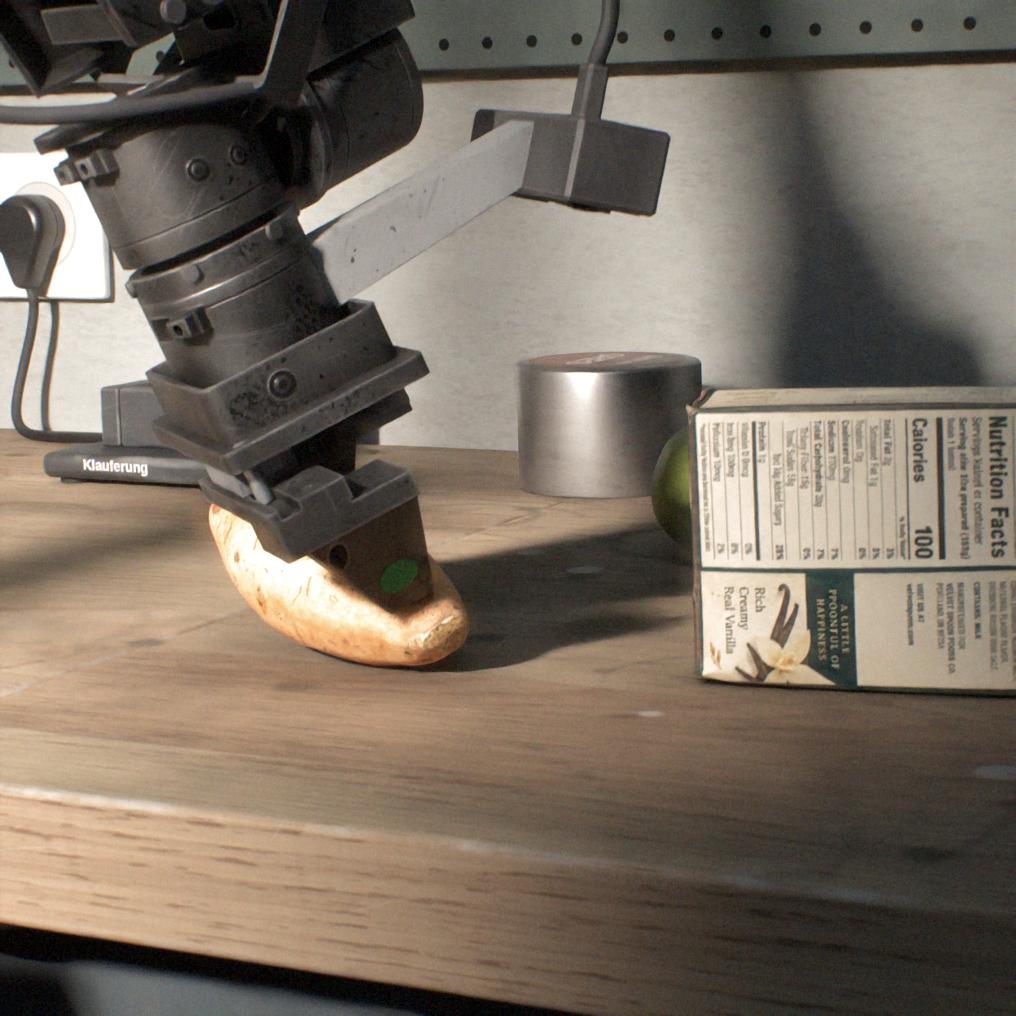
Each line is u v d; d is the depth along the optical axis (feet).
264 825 2.044
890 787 2.087
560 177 2.444
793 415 2.393
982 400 2.354
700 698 2.423
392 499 2.381
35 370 4.749
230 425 2.429
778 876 1.851
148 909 2.112
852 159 3.941
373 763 2.207
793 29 3.872
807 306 4.014
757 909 1.848
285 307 2.480
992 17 3.727
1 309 4.764
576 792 2.095
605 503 3.667
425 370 2.455
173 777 2.176
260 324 2.471
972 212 3.865
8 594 3.059
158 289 2.473
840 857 1.894
